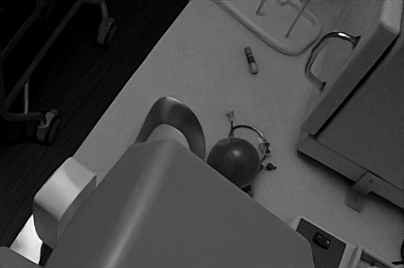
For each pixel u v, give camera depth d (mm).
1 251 158
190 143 703
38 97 1725
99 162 654
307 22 948
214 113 757
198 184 108
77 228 100
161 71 774
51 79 1785
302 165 750
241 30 883
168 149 107
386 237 720
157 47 800
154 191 97
